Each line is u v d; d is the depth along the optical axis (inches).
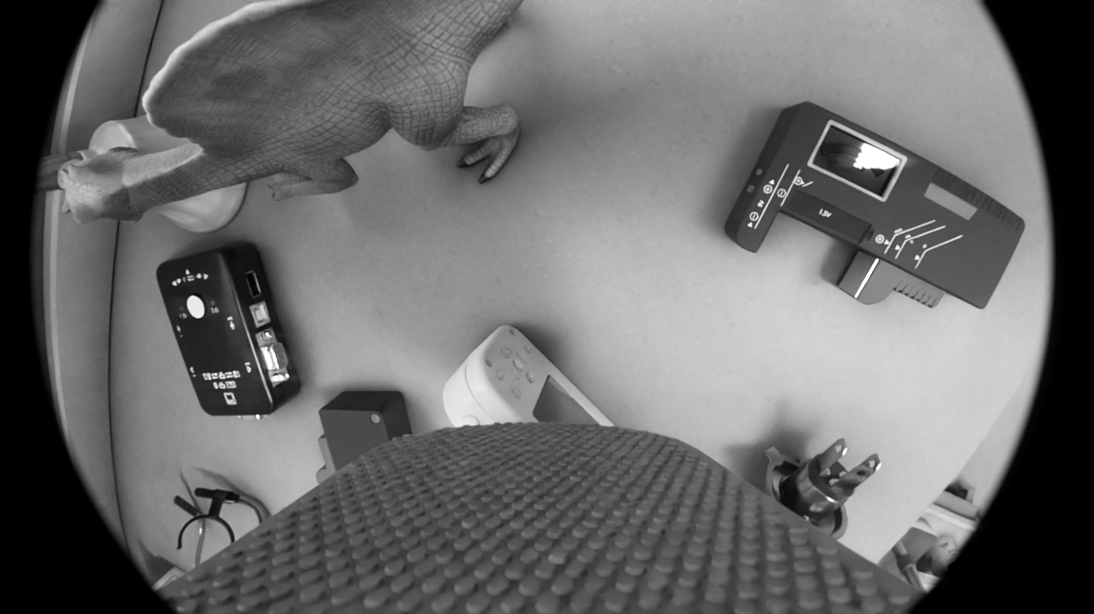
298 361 9.83
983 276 5.84
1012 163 6.09
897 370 7.22
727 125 7.01
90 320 10.35
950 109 6.20
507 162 7.87
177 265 8.82
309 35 3.45
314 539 2.56
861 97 6.48
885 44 6.23
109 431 12.27
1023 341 6.58
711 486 3.60
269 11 2.94
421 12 3.98
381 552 2.42
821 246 7.09
